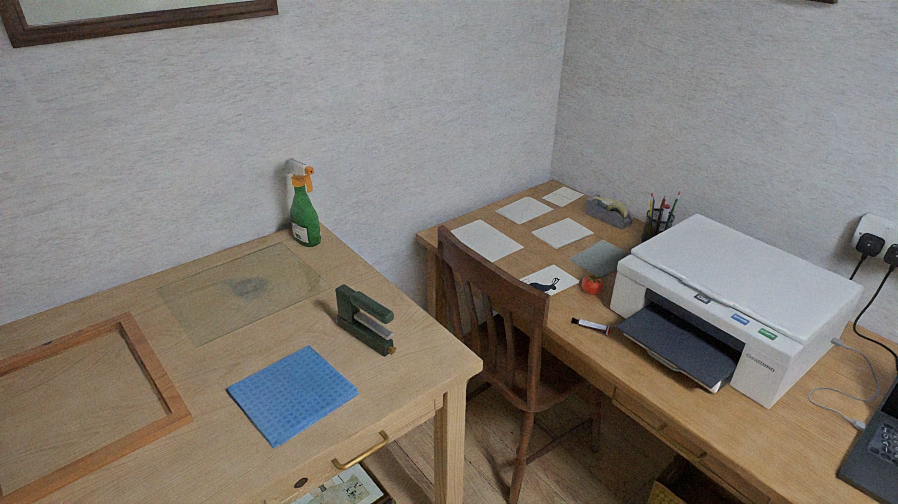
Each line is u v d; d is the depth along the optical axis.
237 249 1.438
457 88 1.719
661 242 1.457
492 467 1.954
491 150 1.931
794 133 1.454
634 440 2.054
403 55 1.548
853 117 1.340
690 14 1.560
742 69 1.501
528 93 1.923
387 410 1.012
